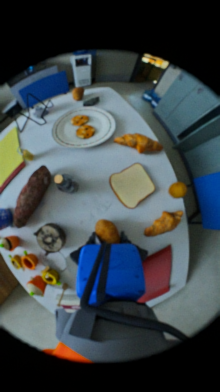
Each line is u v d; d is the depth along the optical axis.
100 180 0.265
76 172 0.259
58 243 0.230
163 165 0.276
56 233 0.229
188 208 1.094
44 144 0.247
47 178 0.219
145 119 1.004
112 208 0.270
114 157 0.265
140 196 0.261
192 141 0.629
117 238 0.223
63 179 0.168
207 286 0.195
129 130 0.264
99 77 0.725
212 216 0.366
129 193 0.258
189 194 1.088
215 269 0.245
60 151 0.253
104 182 0.266
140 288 0.085
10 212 0.237
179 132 0.813
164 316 0.206
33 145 0.244
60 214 0.261
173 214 0.255
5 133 0.220
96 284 0.094
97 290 0.077
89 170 0.262
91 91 0.243
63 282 0.268
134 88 0.958
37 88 0.189
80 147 0.241
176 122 0.738
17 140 0.228
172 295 0.325
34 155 0.246
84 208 0.265
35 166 0.249
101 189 0.266
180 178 1.067
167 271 0.287
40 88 0.205
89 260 0.135
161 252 0.282
